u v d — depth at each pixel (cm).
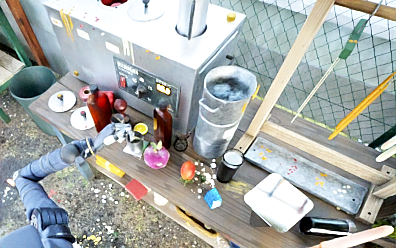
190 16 63.5
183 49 69.9
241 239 77.6
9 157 188.0
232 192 84.4
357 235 54.4
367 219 74.8
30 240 42.6
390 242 110.6
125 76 87.3
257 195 73.9
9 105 210.9
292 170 85.7
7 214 168.0
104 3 86.3
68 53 99.6
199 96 81.0
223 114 68.2
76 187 172.7
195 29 70.3
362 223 76.8
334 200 80.2
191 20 64.2
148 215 160.1
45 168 82.3
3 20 158.1
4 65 186.7
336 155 77.9
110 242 154.5
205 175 87.9
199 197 84.5
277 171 86.0
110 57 84.8
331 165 85.8
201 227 125.5
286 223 69.6
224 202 83.1
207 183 86.6
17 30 206.5
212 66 75.1
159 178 88.8
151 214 160.2
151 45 71.6
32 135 195.3
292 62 62.3
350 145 88.5
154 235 154.3
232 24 72.8
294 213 70.7
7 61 188.4
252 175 86.5
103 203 165.5
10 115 206.0
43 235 66.8
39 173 85.9
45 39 189.7
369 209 76.1
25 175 88.5
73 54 97.9
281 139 86.4
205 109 71.1
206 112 71.5
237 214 81.1
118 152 94.9
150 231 155.5
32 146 190.7
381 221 127.6
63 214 72.6
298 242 75.9
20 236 42.6
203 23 69.9
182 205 83.9
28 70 166.9
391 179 73.0
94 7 81.7
